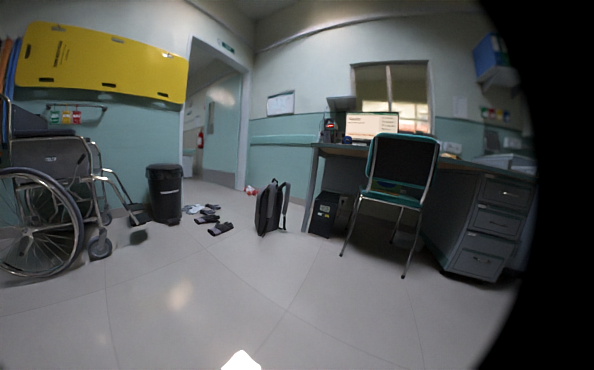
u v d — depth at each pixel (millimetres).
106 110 830
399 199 533
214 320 399
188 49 1180
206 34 1263
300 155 1695
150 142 1184
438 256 404
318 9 1044
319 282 570
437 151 330
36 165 304
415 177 445
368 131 939
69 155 419
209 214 1364
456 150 465
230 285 575
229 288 557
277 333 350
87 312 277
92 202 820
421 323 191
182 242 875
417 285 361
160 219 1080
